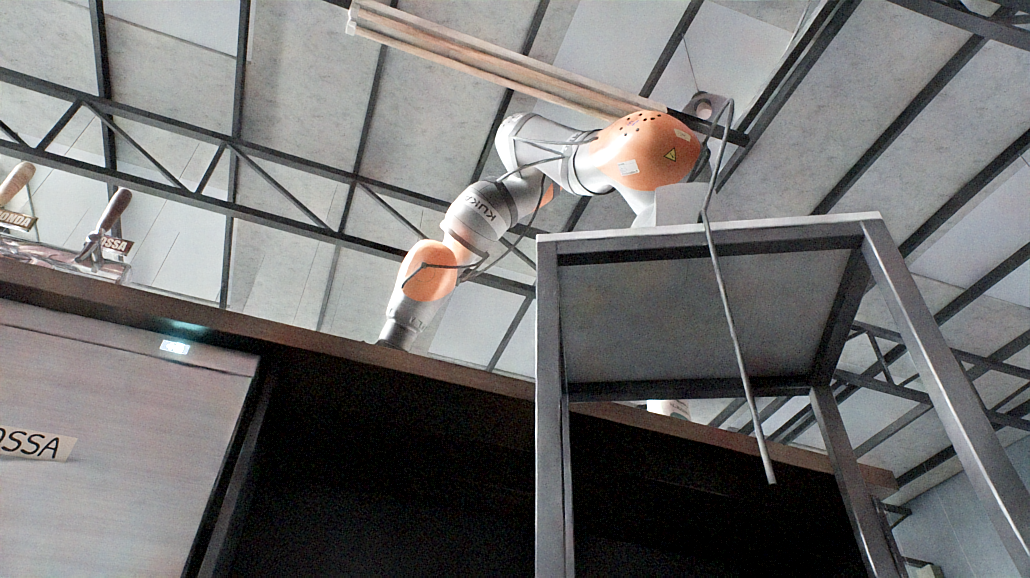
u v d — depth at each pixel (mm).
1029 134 7458
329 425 1351
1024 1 6305
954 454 11838
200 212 8791
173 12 6923
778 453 1399
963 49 6816
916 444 11938
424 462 1444
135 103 7617
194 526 972
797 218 954
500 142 1617
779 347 1137
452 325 10214
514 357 10722
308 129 7760
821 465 1418
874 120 7445
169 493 989
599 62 7118
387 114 7578
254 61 7196
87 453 987
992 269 9030
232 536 1154
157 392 1077
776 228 947
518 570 1545
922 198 8169
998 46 6845
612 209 8424
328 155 8003
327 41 7004
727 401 11249
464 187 8257
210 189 8516
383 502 1540
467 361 10835
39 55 7264
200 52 7151
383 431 1361
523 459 1421
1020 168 7840
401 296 1532
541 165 1542
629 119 1288
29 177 1582
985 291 9025
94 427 1013
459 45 2443
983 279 9030
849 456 1074
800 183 8064
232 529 1105
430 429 1353
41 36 7114
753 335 1118
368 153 7958
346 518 1490
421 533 1524
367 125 7514
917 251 8766
